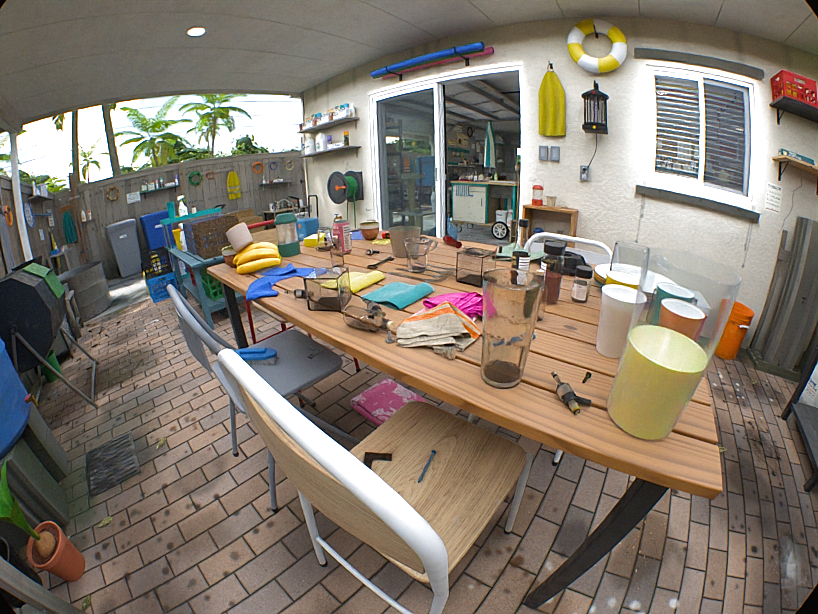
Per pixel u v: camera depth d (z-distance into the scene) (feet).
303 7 4.962
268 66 8.307
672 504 2.281
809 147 2.129
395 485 1.793
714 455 0.715
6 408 1.347
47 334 2.981
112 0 2.024
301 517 2.785
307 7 4.997
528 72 6.410
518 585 1.975
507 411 1.171
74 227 10.423
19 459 1.314
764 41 1.854
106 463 2.810
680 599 1.203
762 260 4.007
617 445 0.912
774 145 2.913
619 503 1.080
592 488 2.858
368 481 0.590
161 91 7.465
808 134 2.023
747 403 3.242
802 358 3.323
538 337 1.703
